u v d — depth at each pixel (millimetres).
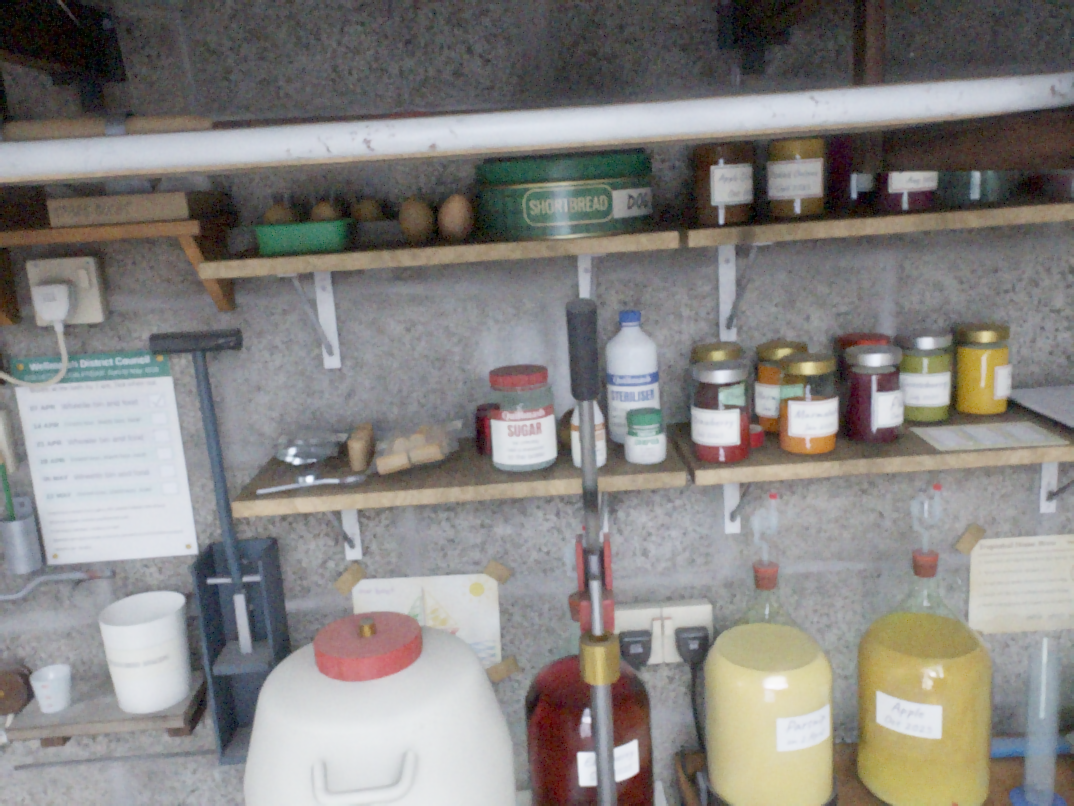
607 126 632
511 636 1441
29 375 1335
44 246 1301
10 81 1255
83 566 1402
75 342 1330
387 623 1104
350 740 976
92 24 1215
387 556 1409
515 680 1457
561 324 1339
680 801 1509
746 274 1205
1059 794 1318
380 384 1353
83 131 823
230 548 1331
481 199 1146
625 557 1418
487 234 1145
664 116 631
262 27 1247
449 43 1257
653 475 1149
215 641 1379
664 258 1323
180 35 1246
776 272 1331
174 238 1304
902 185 1104
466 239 1187
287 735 997
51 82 1256
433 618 1429
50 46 1106
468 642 1439
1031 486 1408
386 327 1336
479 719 1050
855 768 1396
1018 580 1436
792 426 1176
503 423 1165
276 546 1392
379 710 996
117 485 1372
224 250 1289
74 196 1200
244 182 1290
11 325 1323
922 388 1269
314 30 1249
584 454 977
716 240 1090
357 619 1119
